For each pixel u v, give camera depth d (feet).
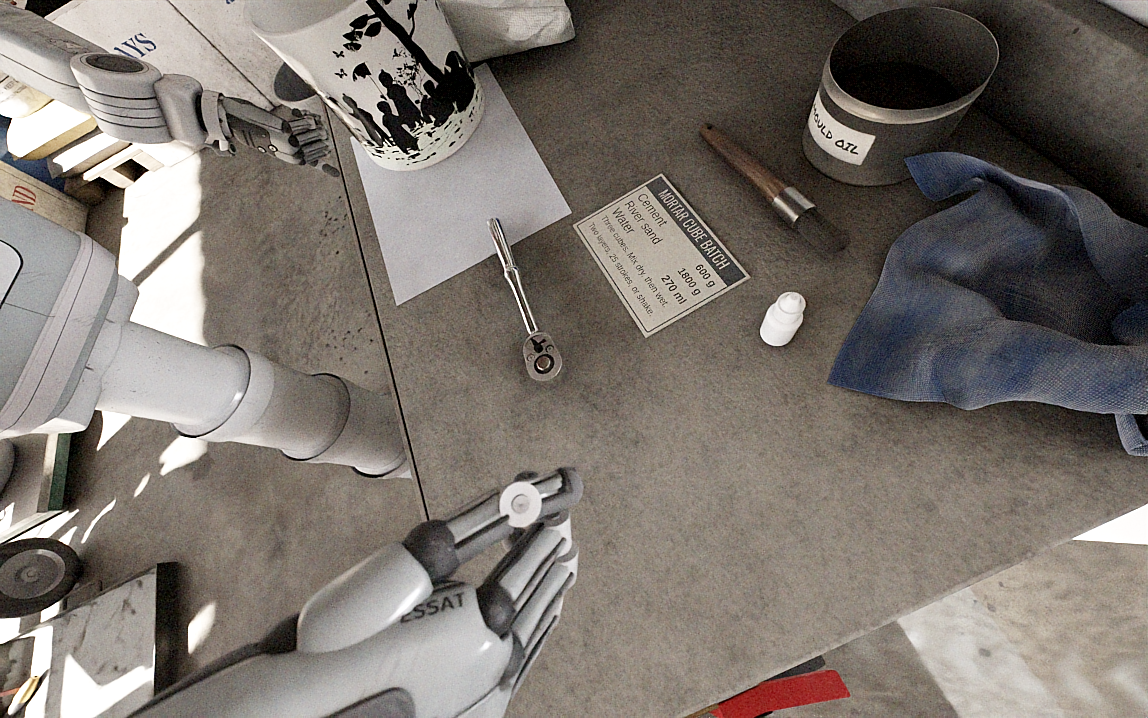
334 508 4.307
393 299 1.444
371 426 2.167
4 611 4.118
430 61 1.370
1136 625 2.696
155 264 6.487
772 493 0.970
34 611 4.301
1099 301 0.951
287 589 4.114
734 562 0.939
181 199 6.955
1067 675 2.688
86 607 4.528
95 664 4.293
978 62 1.029
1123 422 0.819
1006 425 0.912
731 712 1.282
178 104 1.251
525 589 0.326
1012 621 2.837
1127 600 2.745
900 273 1.037
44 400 1.037
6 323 0.986
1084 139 1.004
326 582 4.047
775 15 1.500
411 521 4.067
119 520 4.892
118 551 4.740
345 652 0.256
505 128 1.615
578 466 1.095
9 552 4.316
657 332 1.176
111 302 1.226
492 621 0.296
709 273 1.198
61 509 5.017
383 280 1.486
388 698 0.249
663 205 1.317
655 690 0.890
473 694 0.286
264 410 1.650
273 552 4.290
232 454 4.852
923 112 0.962
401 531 4.054
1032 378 0.821
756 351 1.094
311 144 1.453
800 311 0.928
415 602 0.287
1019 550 0.834
